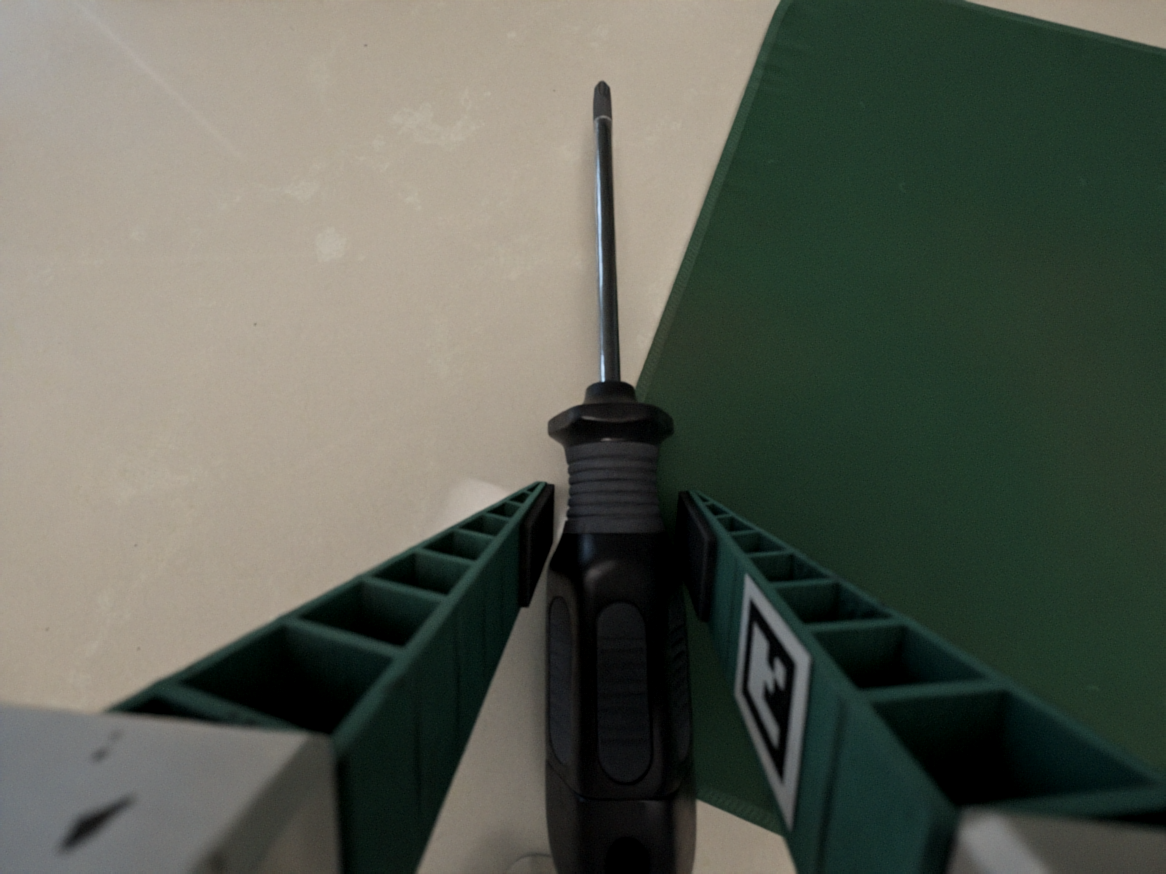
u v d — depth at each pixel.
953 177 0.134
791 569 0.064
